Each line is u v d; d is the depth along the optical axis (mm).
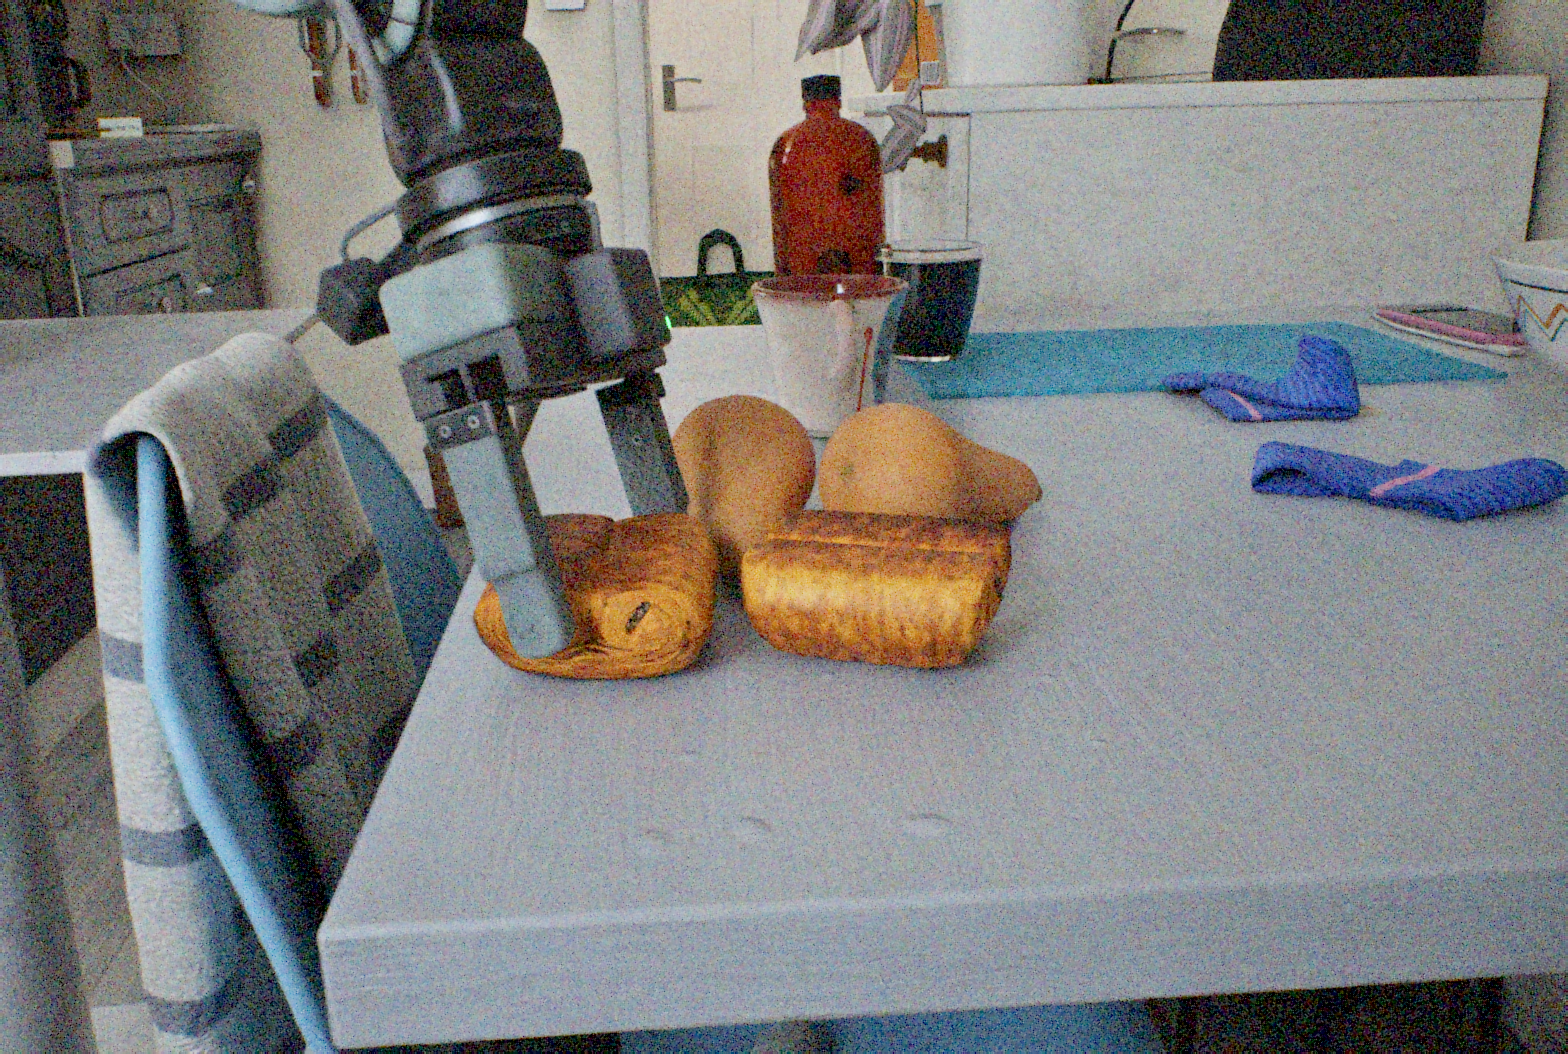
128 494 520
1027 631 508
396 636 699
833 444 589
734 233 4870
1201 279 1303
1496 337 1048
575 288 456
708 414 599
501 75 458
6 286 1947
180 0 2971
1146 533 619
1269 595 539
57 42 2667
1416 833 363
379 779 678
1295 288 1312
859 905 339
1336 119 1267
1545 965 358
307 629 596
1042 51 1246
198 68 3014
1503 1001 1403
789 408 808
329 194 3112
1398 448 756
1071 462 743
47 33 2616
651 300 470
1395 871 347
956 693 456
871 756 413
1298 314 1223
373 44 458
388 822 381
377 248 3154
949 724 433
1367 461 703
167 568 473
